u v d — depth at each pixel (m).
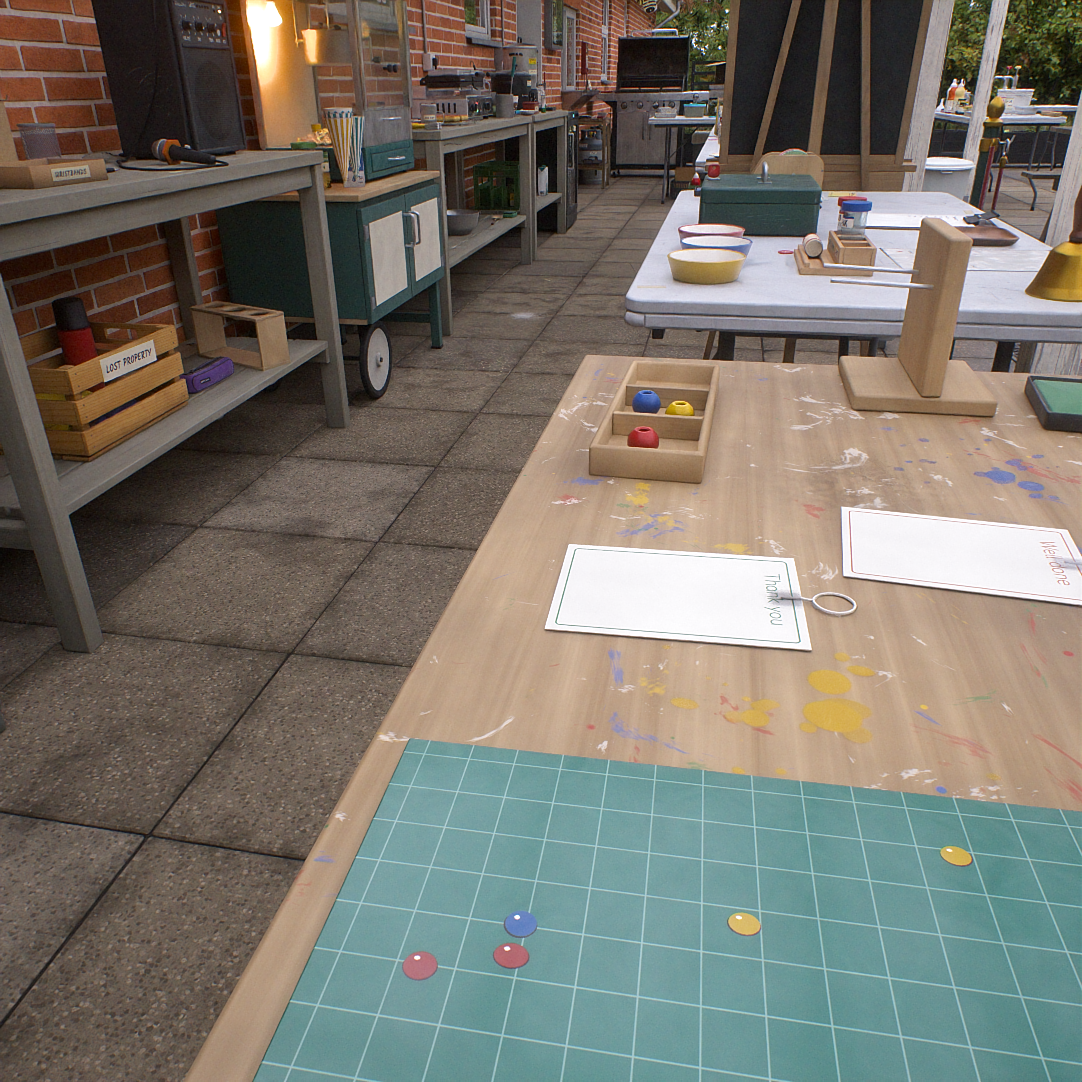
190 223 2.929
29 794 1.445
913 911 0.309
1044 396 0.777
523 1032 0.272
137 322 2.704
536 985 0.286
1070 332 1.211
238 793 1.441
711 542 0.568
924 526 0.581
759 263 1.551
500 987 0.285
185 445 2.859
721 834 0.342
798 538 0.572
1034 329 1.219
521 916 0.310
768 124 2.607
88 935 1.202
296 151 2.604
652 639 0.470
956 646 0.460
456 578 2.061
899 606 0.496
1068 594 0.502
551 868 0.328
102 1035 1.074
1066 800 0.361
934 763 0.382
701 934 0.302
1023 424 0.755
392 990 0.285
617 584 0.519
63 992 1.126
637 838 0.341
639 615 0.488
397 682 1.704
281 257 2.975
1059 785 0.369
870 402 0.785
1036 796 0.364
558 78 8.776
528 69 6.134
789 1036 0.269
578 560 0.546
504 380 3.461
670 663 0.450
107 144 2.510
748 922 0.306
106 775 1.483
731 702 0.421
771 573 0.528
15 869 1.306
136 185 1.813
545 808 0.356
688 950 0.297
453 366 3.624
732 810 0.353
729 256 1.456
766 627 0.475
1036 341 1.227
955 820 0.347
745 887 0.319
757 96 2.601
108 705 1.652
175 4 2.190
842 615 0.489
